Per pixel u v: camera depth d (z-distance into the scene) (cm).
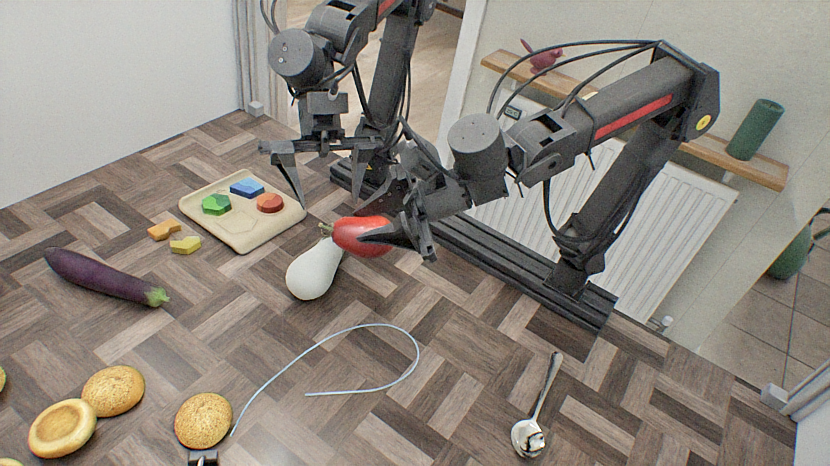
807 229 240.2
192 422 68.1
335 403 76.7
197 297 87.3
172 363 77.7
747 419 85.2
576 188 172.7
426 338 87.8
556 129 65.5
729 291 166.9
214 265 93.0
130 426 70.0
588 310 92.6
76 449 65.4
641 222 165.1
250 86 128.8
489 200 65.6
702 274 169.4
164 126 116.5
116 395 69.7
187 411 69.2
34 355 75.5
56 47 90.1
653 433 80.7
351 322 88.1
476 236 103.1
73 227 94.8
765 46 131.0
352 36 71.1
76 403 67.3
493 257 99.2
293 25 375.9
